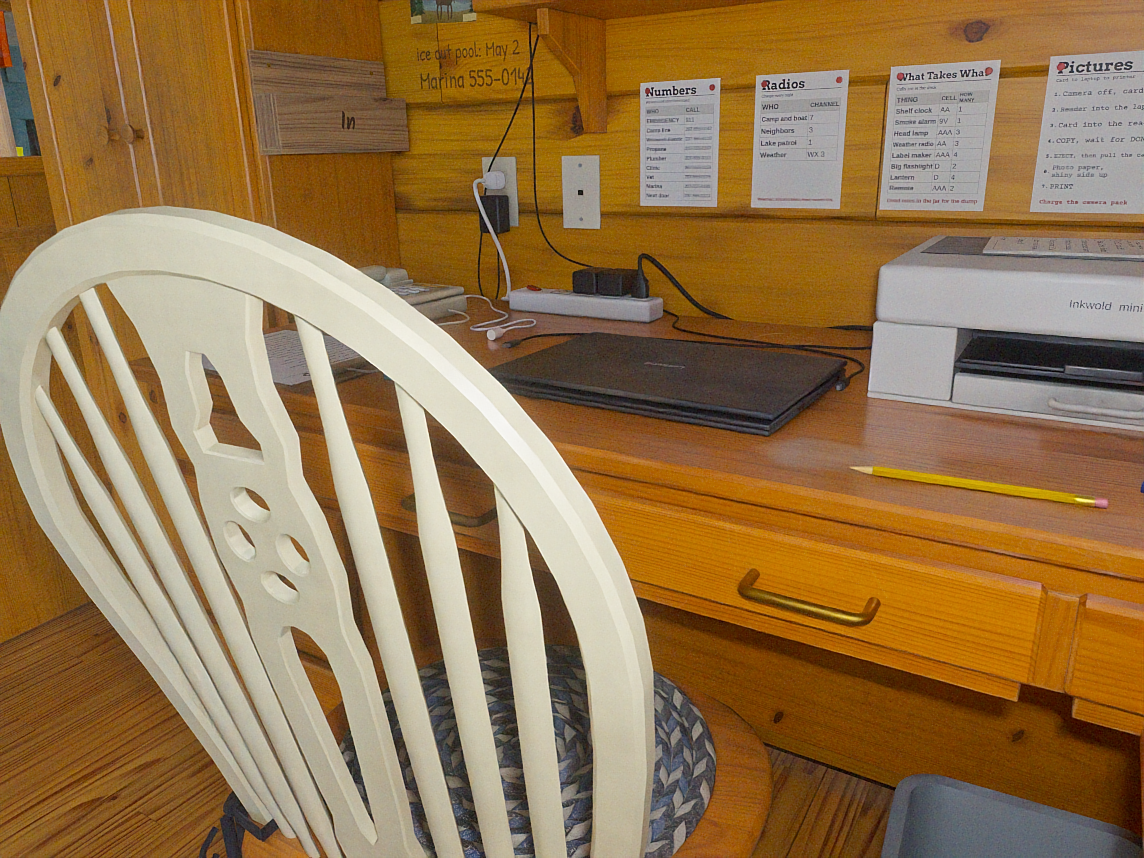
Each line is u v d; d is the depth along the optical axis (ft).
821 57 3.711
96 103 4.896
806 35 3.719
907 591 2.093
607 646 1.264
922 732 4.204
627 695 1.299
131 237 1.310
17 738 5.071
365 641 3.396
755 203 4.033
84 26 4.764
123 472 1.723
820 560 2.192
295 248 1.203
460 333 3.995
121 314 5.346
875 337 2.788
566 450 2.474
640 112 4.211
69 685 5.567
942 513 1.968
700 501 2.409
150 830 4.355
